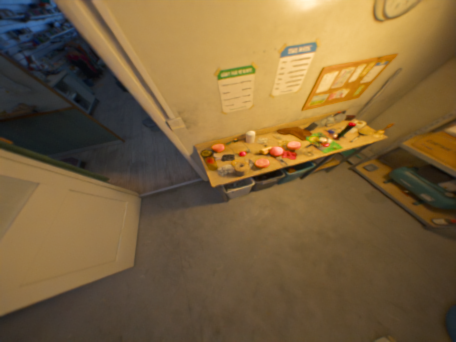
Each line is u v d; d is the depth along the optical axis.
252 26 0.557
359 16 0.638
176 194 1.798
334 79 0.927
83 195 1.112
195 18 0.491
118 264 1.190
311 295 1.134
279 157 1.066
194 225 1.540
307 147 1.098
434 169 1.218
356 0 0.580
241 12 0.511
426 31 0.812
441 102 1.216
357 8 0.607
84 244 1.005
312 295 1.134
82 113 1.895
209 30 0.530
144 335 1.056
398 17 0.656
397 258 1.248
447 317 0.999
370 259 1.255
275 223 1.499
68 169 1.355
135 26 0.467
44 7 3.926
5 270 0.647
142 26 0.471
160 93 0.687
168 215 1.631
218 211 1.622
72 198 1.028
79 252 0.960
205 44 0.565
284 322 1.052
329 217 1.503
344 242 1.350
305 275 1.215
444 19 0.777
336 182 1.760
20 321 1.148
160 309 1.139
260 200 1.674
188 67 0.621
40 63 3.157
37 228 0.793
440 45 0.942
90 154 2.394
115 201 1.393
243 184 1.633
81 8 0.400
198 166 1.480
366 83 1.058
